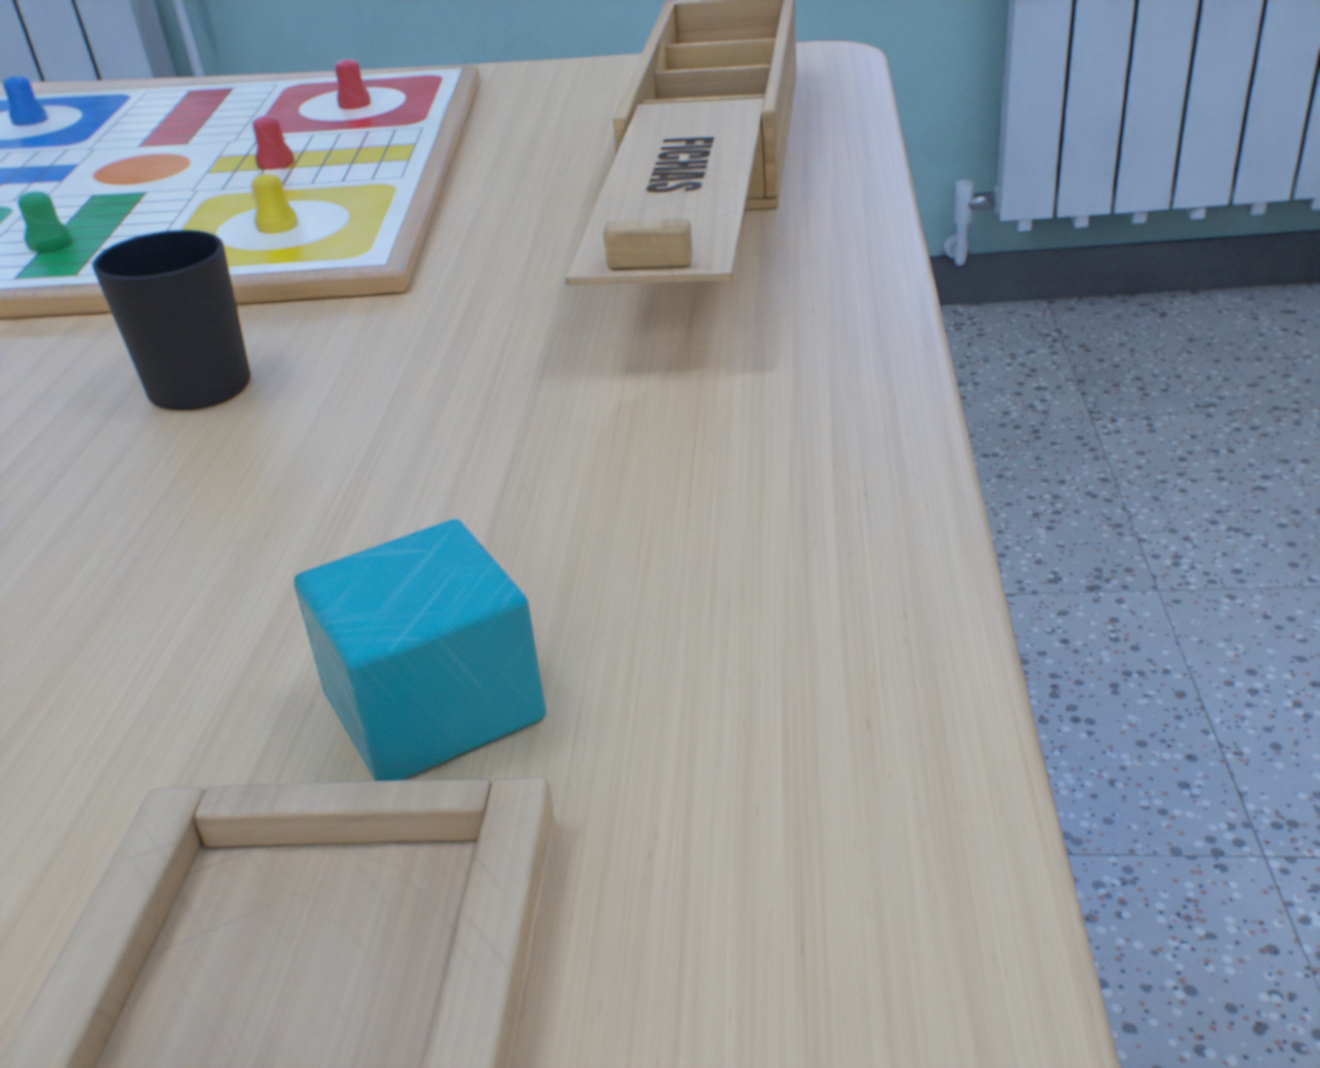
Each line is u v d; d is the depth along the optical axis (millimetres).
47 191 827
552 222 767
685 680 434
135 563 516
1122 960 1206
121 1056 332
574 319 661
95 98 981
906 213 734
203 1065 328
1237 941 1215
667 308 663
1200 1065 1123
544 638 458
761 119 740
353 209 771
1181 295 2241
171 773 419
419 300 694
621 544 500
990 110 2128
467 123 924
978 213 2215
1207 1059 1127
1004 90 2071
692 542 497
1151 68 1960
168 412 614
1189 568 1650
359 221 755
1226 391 1981
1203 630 1555
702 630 454
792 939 349
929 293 652
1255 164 2024
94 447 592
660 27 878
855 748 403
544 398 598
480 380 616
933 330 620
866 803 385
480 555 417
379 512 532
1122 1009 1167
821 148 828
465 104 927
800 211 750
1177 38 1938
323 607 402
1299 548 1666
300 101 947
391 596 404
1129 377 2038
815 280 675
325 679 426
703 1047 326
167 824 376
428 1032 328
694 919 356
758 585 472
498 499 532
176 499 552
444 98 930
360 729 396
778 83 764
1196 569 1647
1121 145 2105
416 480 549
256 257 722
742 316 649
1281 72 1955
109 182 834
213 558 514
